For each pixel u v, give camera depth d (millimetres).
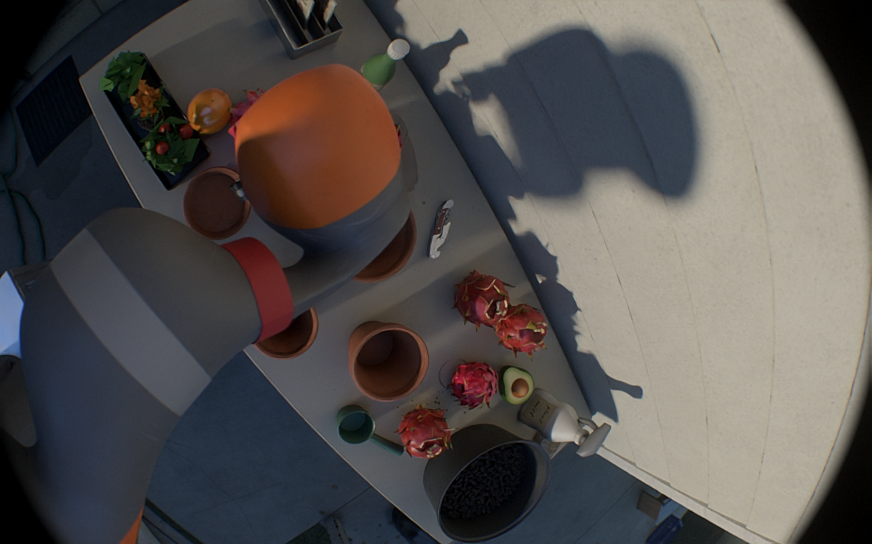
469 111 719
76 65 962
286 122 230
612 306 731
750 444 537
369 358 777
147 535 1259
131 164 556
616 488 2553
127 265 169
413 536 1602
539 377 964
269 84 633
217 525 1457
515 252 926
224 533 1474
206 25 560
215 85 594
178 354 188
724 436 600
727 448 606
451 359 857
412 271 794
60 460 136
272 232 681
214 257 215
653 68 354
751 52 236
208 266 205
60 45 881
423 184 776
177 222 213
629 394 863
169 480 1352
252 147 238
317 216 278
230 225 642
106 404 153
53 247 1059
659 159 432
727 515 709
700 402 633
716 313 488
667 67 338
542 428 864
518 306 832
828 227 256
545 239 796
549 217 728
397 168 305
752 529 616
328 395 763
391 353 789
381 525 1789
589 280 745
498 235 857
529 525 2222
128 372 162
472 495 874
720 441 618
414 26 657
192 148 528
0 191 885
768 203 319
